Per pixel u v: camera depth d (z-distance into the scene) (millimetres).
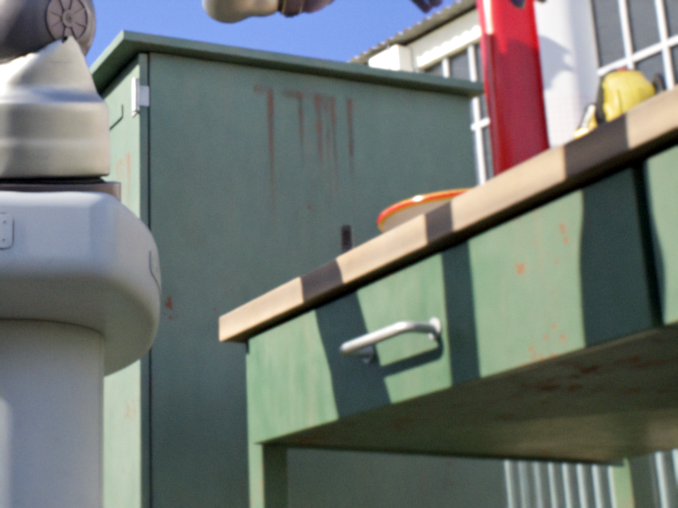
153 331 1365
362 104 2530
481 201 1368
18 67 1213
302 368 1722
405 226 1500
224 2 1923
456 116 2586
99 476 1313
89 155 1220
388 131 2529
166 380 2241
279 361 1785
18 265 1161
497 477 2372
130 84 2443
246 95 2459
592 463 1991
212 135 2412
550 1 1898
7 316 1295
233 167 2405
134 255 1212
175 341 2268
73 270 1161
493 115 1922
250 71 2478
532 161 1296
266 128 2450
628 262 1175
